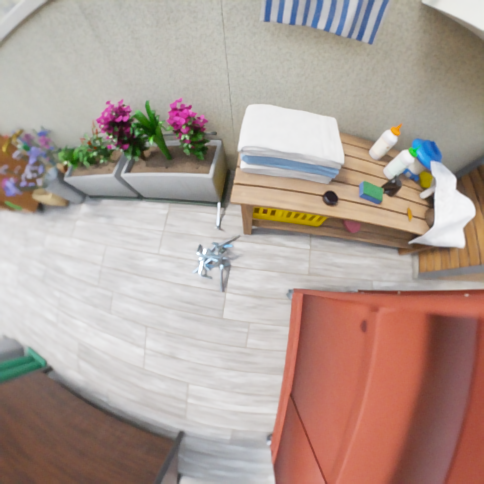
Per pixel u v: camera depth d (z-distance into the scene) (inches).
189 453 25.50
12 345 28.01
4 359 22.80
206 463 24.59
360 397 8.14
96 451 14.31
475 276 21.38
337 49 12.67
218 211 39.52
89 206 43.09
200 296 36.44
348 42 11.39
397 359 8.24
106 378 30.76
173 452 20.56
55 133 27.01
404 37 8.21
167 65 17.10
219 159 32.15
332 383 13.25
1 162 24.07
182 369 32.25
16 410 12.09
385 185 20.94
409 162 18.09
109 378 30.82
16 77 10.86
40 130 24.64
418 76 11.45
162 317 35.31
